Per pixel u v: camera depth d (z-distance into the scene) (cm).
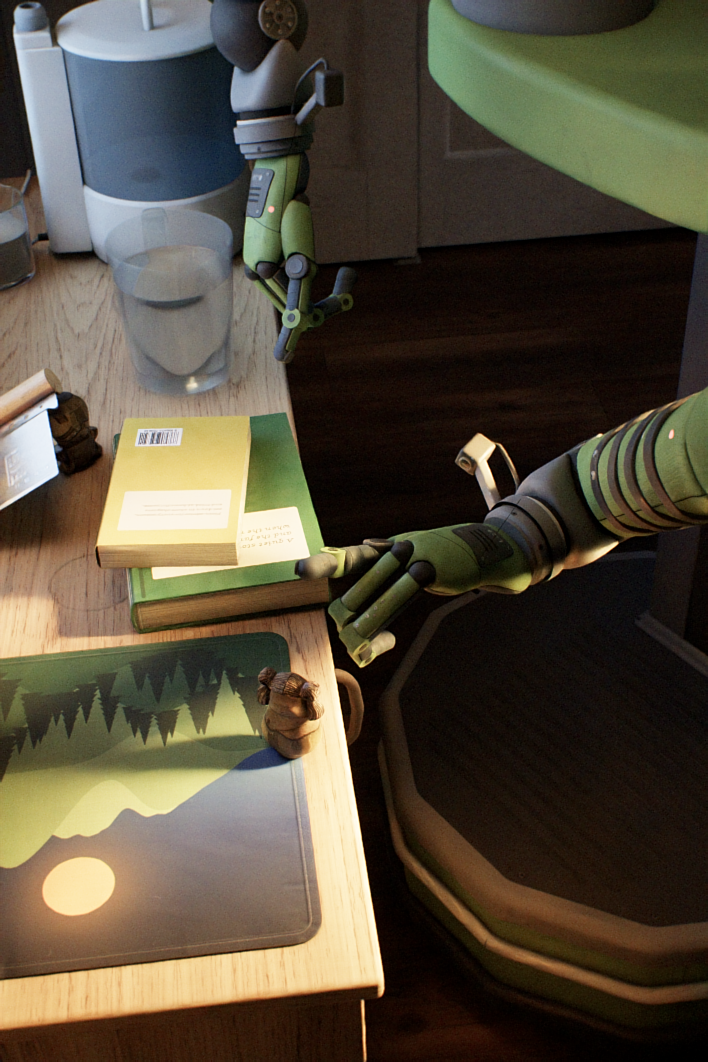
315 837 98.6
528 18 122.1
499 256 314.9
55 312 155.5
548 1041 166.5
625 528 99.0
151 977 90.2
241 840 98.2
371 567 98.4
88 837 98.8
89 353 148.7
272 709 101.9
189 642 113.8
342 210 304.2
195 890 95.1
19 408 128.2
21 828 99.5
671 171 109.1
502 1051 165.6
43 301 157.4
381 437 262.2
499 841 156.0
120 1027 89.2
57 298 157.9
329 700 108.8
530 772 163.6
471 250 317.4
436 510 244.9
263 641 113.7
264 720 103.1
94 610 117.4
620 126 111.1
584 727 168.6
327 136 294.1
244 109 116.8
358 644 96.5
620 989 151.1
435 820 158.6
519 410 267.9
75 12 154.5
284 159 117.6
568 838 156.1
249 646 113.3
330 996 89.9
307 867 96.3
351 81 288.4
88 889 95.3
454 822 158.2
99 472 132.4
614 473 95.4
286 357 118.1
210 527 116.1
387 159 298.5
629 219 317.8
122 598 118.5
